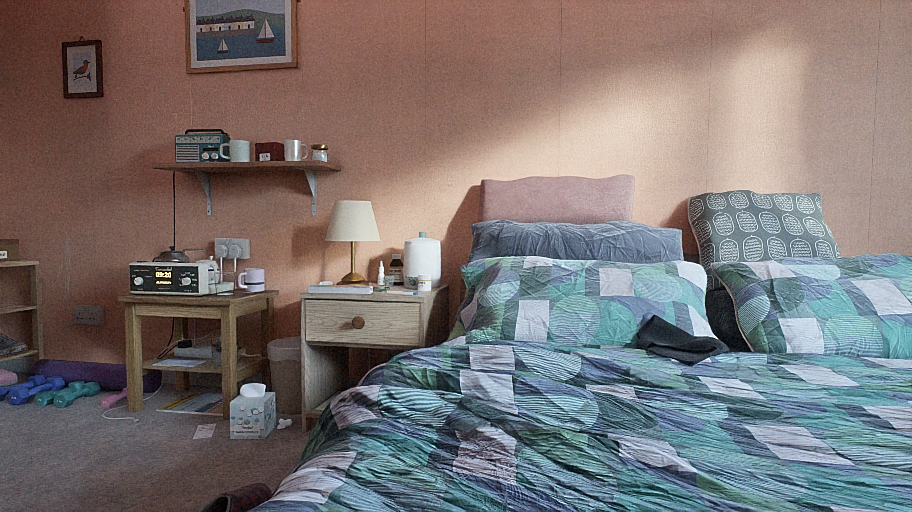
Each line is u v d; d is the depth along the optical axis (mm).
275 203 2243
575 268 1556
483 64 2039
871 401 920
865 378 1048
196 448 1686
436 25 2066
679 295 1420
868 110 1794
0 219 2529
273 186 2240
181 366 2014
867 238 1816
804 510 558
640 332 1336
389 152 2132
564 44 1976
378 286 2003
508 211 1895
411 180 2121
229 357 1916
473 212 2079
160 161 2341
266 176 2244
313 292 1800
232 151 2096
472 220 2081
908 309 1288
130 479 1477
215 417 1961
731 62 1868
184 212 2331
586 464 645
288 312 2259
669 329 1320
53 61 2421
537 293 1498
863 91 1793
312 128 2191
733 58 1866
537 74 2001
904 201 1788
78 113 2410
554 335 1385
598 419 789
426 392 823
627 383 981
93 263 2439
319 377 1914
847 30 1793
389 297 1730
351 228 1924
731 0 1857
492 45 2028
